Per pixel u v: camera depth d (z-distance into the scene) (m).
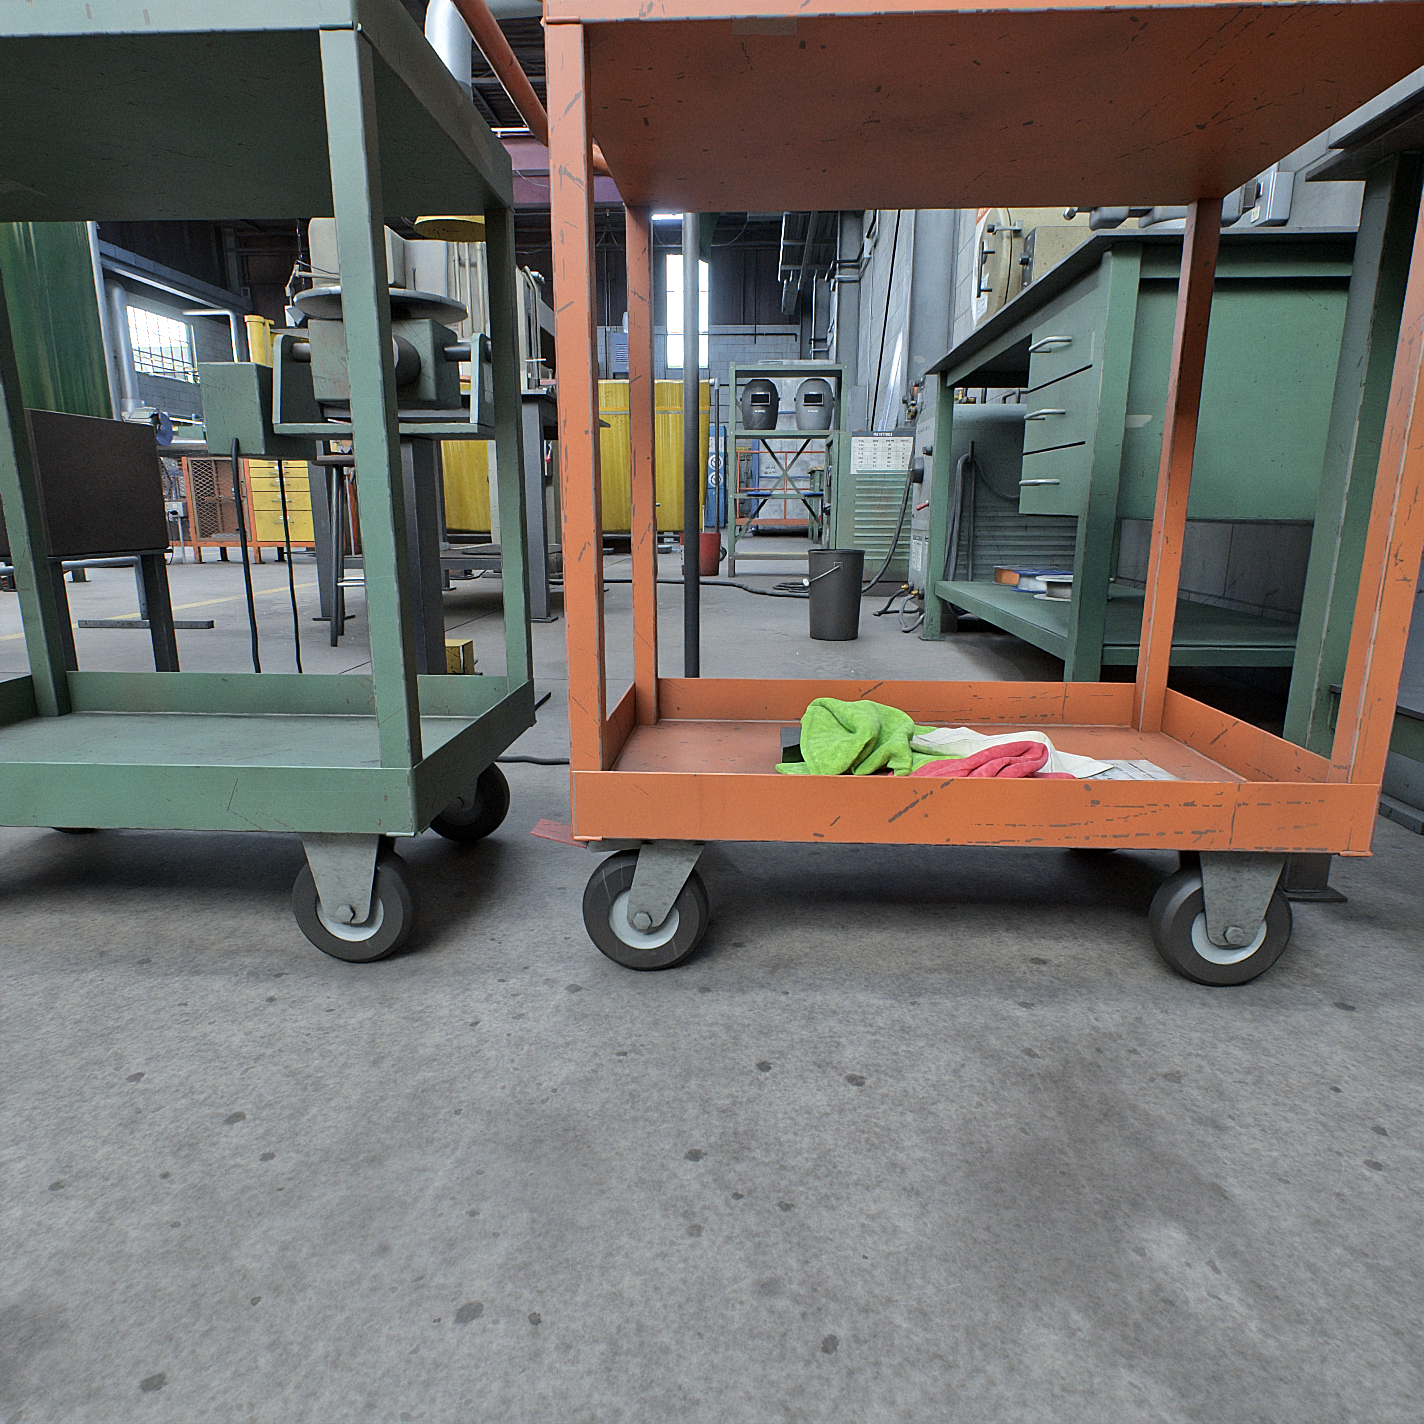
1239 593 2.427
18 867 1.170
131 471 1.978
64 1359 0.497
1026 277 2.530
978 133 0.884
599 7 0.681
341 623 3.231
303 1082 0.736
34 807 0.853
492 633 3.305
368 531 0.779
